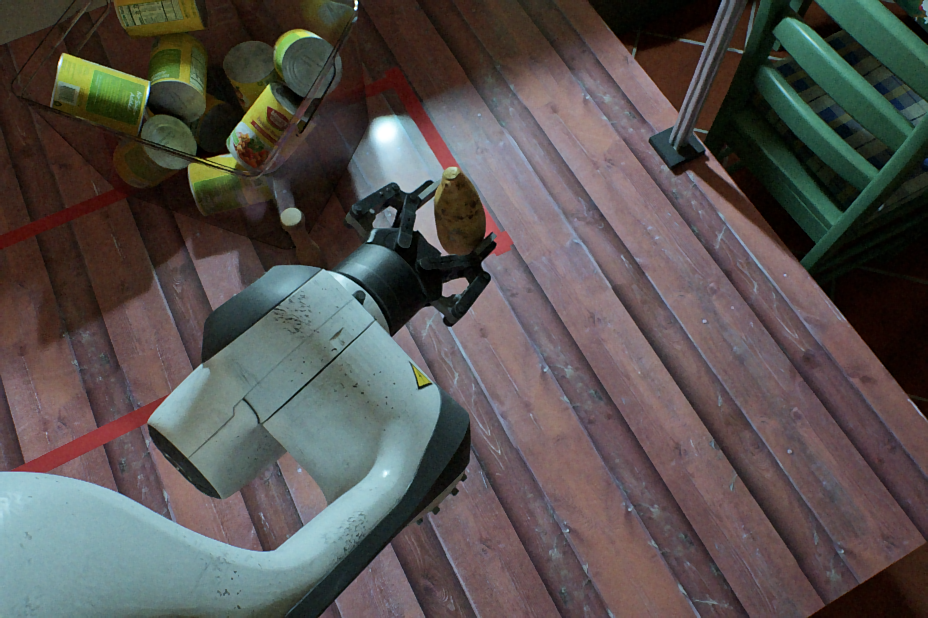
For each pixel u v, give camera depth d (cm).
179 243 102.3
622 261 99.2
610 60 113.4
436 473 41.8
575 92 111.1
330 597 32.8
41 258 101.9
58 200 105.7
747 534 84.5
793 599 81.6
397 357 44.3
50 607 22.4
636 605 81.7
